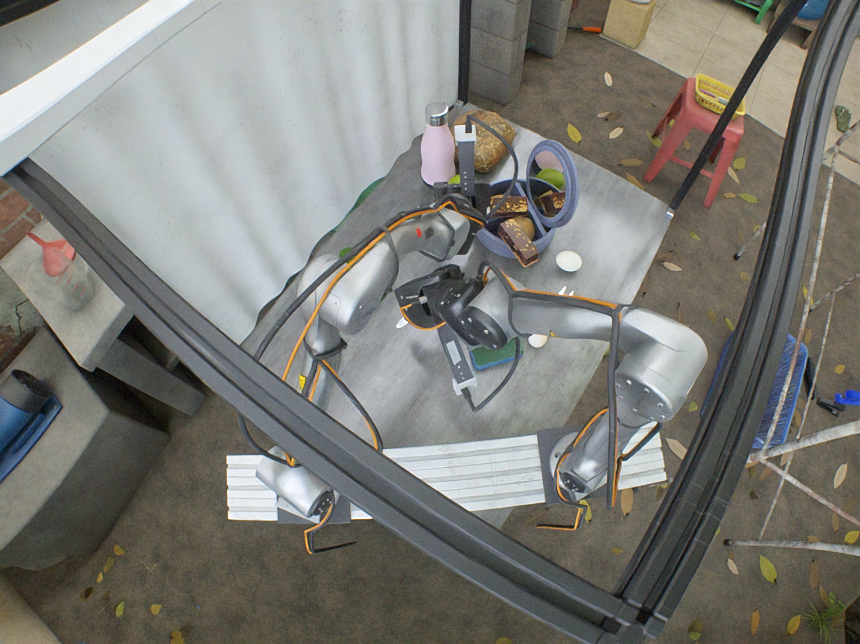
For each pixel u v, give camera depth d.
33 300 1.021
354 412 0.901
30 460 1.121
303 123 0.766
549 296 0.463
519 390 0.916
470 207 0.746
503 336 0.557
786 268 0.192
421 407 0.905
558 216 0.935
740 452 0.157
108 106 0.428
